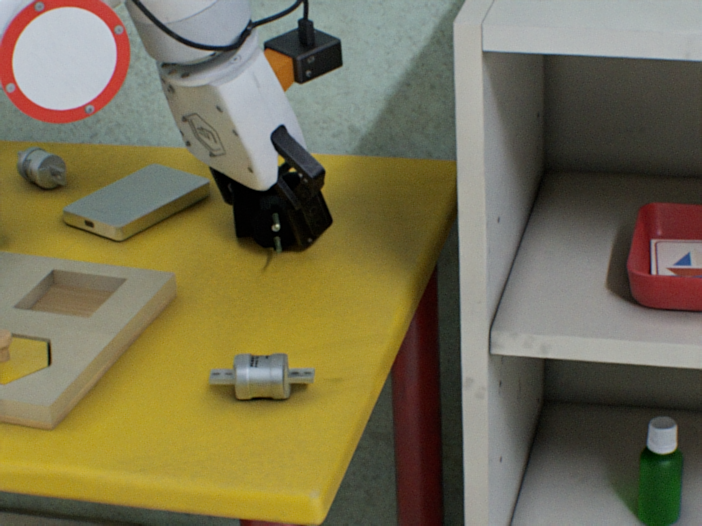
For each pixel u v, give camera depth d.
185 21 1.126
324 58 1.240
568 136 1.369
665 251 1.227
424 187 1.370
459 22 1.049
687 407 1.457
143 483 1.018
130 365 1.138
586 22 1.040
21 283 1.214
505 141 1.170
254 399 1.091
